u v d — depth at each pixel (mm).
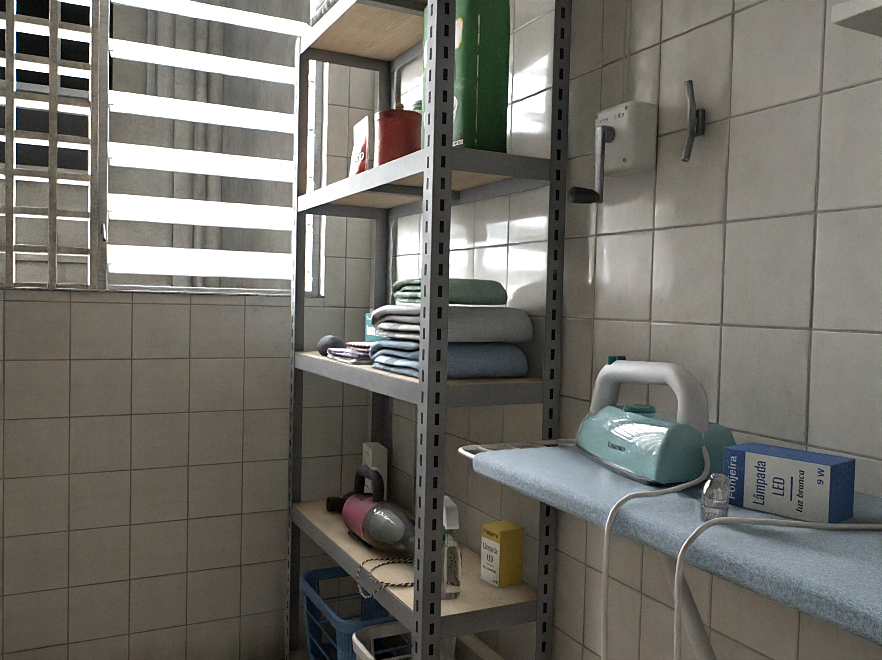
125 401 2123
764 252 1088
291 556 2186
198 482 2221
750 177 1111
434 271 1370
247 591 2298
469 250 1854
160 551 2182
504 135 1483
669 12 1258
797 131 1041
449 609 1445
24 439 2018
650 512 817
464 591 1537
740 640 1123
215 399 2231
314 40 1983
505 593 1532
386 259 2274
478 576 1623
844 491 801
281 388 2316
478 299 1534
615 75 1378
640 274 1317
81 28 2063
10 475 2007
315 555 2390
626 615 1344
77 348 2064
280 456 2324
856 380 963
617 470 998
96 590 2112
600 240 1413
